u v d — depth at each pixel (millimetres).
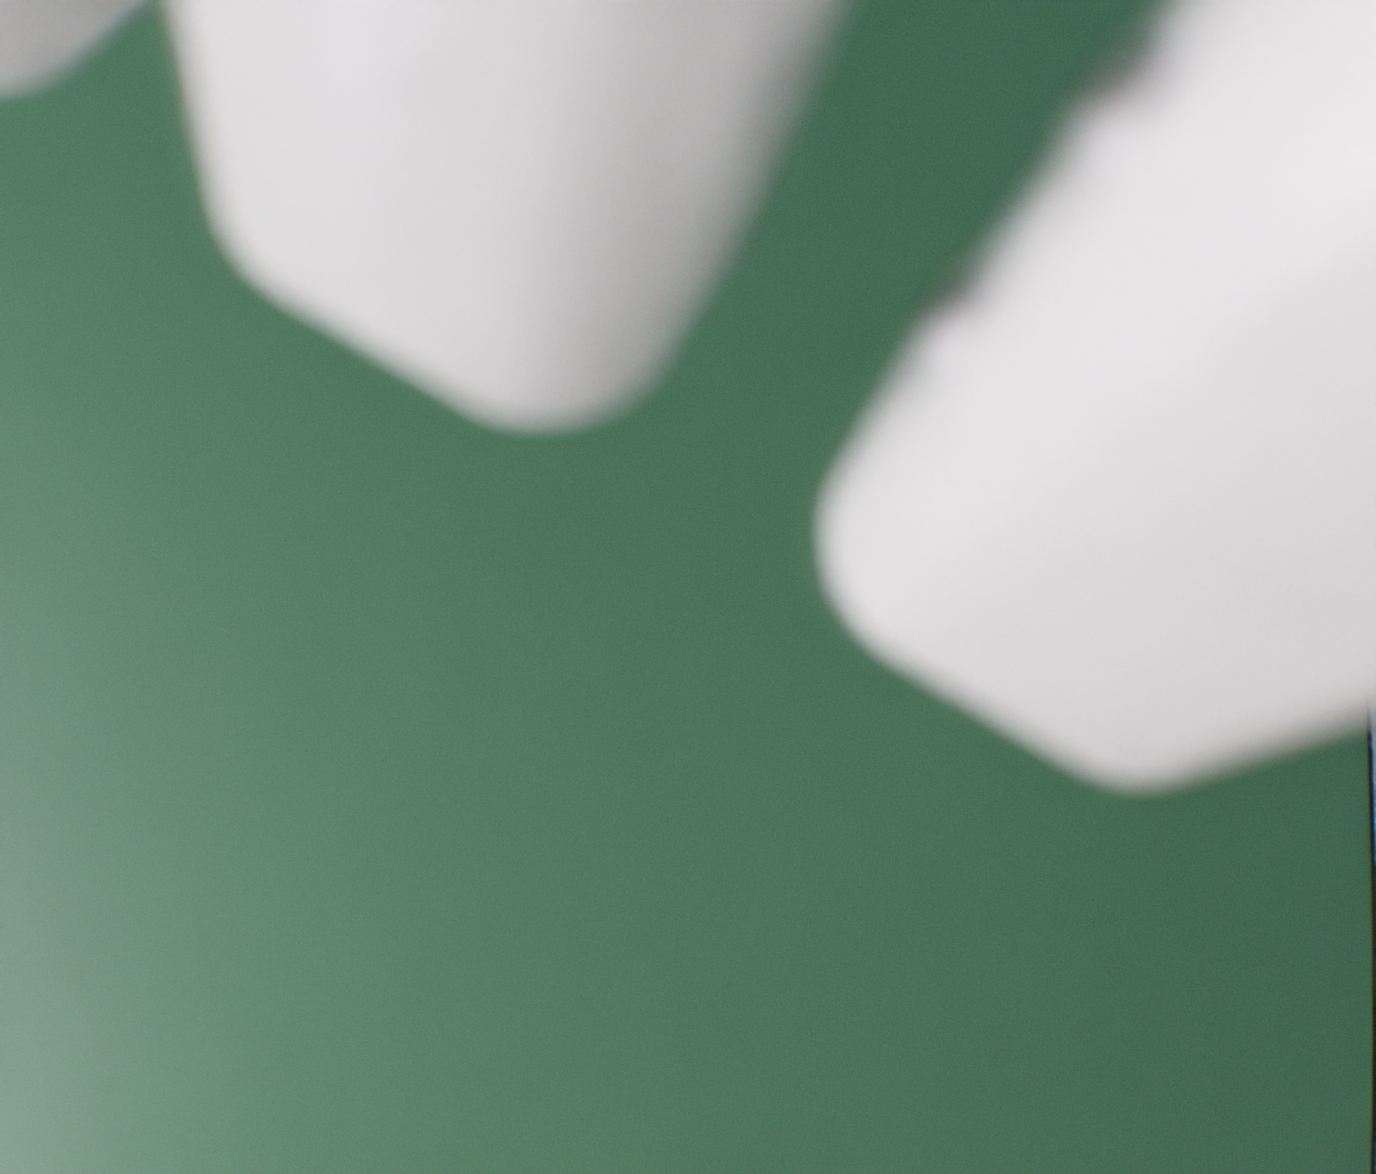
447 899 362
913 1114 372
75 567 348
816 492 348
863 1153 374
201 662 352
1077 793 360
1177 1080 372
